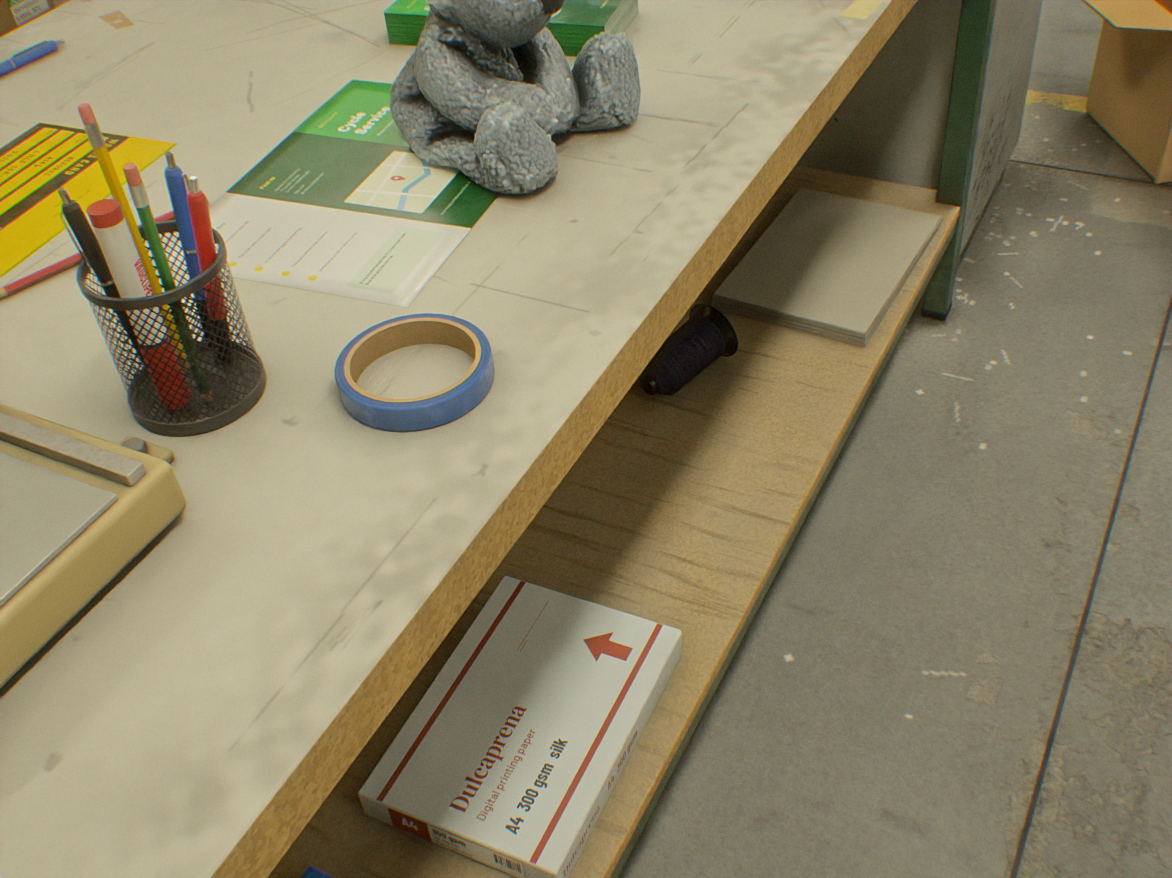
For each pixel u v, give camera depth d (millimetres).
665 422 1580
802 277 1764
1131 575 1611
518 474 671
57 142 1023
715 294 1749
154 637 602
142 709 570
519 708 1213
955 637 1557
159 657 593
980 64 1757
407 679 612
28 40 1198
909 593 1617
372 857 1145
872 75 1955
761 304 1722
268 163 965
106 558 614
